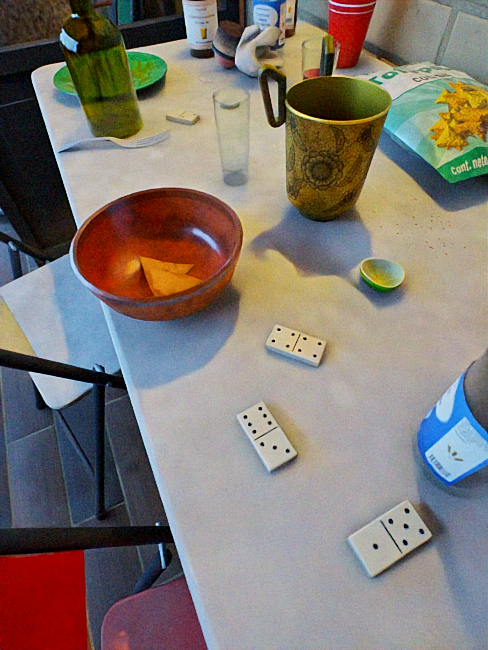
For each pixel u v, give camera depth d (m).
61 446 1.034
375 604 0.218
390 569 0.228
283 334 0.325
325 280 0.373
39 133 1.135
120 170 0.505
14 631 0.266
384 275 0.366
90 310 0.730
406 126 0.468
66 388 0.630
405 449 0.271
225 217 0.351
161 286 0.352
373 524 0.236
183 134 0.559
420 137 0.452
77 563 0.333
